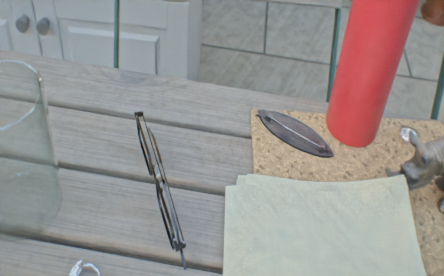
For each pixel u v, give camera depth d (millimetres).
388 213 365
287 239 352
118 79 476
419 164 364
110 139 420
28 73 472
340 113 418
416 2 350
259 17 2028
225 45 1870
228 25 1968
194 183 396
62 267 334
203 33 1915
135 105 452
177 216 370
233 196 379
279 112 451
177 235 342
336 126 428
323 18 2062
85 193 378
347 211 373
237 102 466
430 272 348
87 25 1080
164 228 362
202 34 1910
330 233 359
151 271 337
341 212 372
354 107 405
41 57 491
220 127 442
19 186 378
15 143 408
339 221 367
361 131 417
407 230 354
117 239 352
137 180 402
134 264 339
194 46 1373
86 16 1060
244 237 352
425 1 2229
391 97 1728
